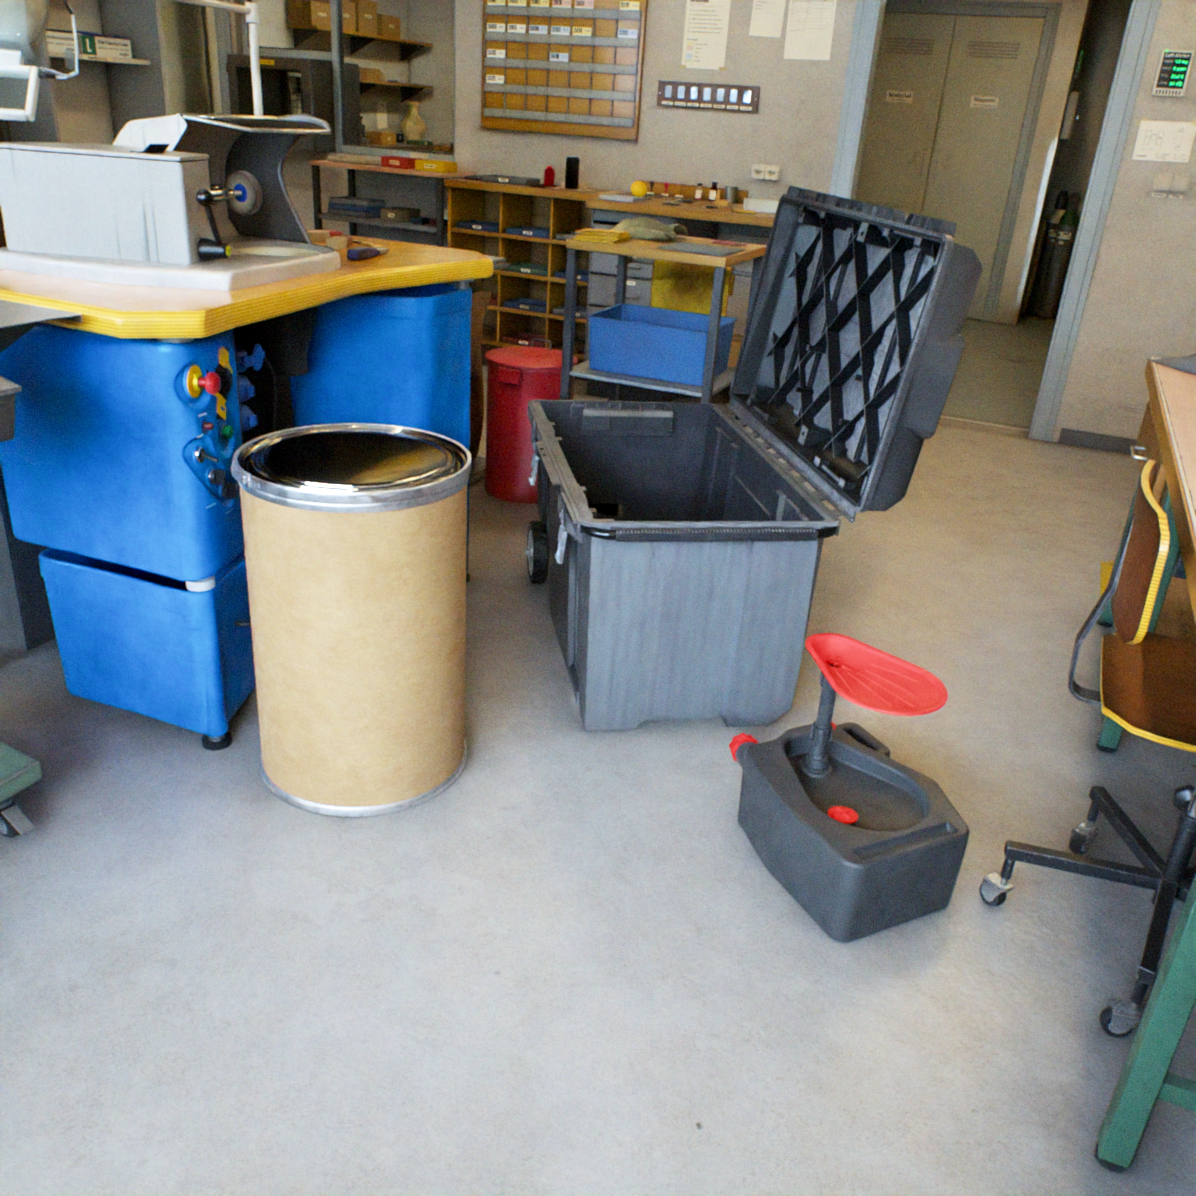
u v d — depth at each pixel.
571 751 2.275
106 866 1.846
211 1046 1.516
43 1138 1.368
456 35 5.344
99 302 1.819
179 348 1.850
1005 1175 1.413
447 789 2.120
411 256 2.609
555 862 1.937
